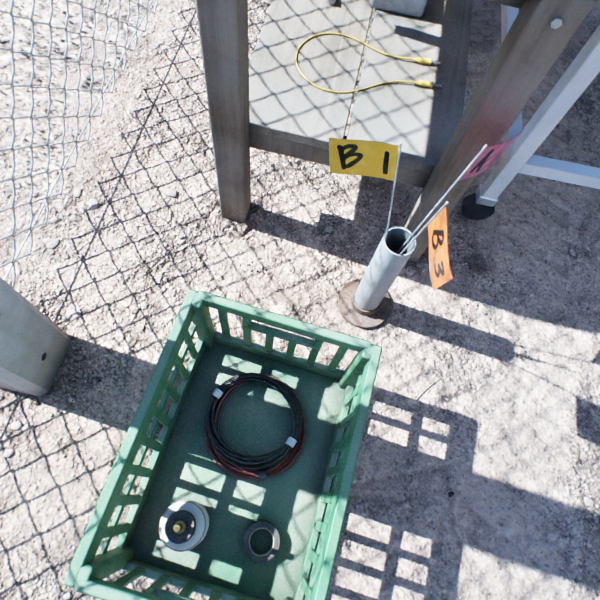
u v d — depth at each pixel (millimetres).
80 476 791
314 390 880
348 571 776
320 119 823
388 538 801
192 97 1136
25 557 738
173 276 949
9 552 739
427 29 944
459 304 990
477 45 1313
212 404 827
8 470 783
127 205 1002
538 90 1267
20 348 717
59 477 787
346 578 771
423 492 836
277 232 1014
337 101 844
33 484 779
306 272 983
